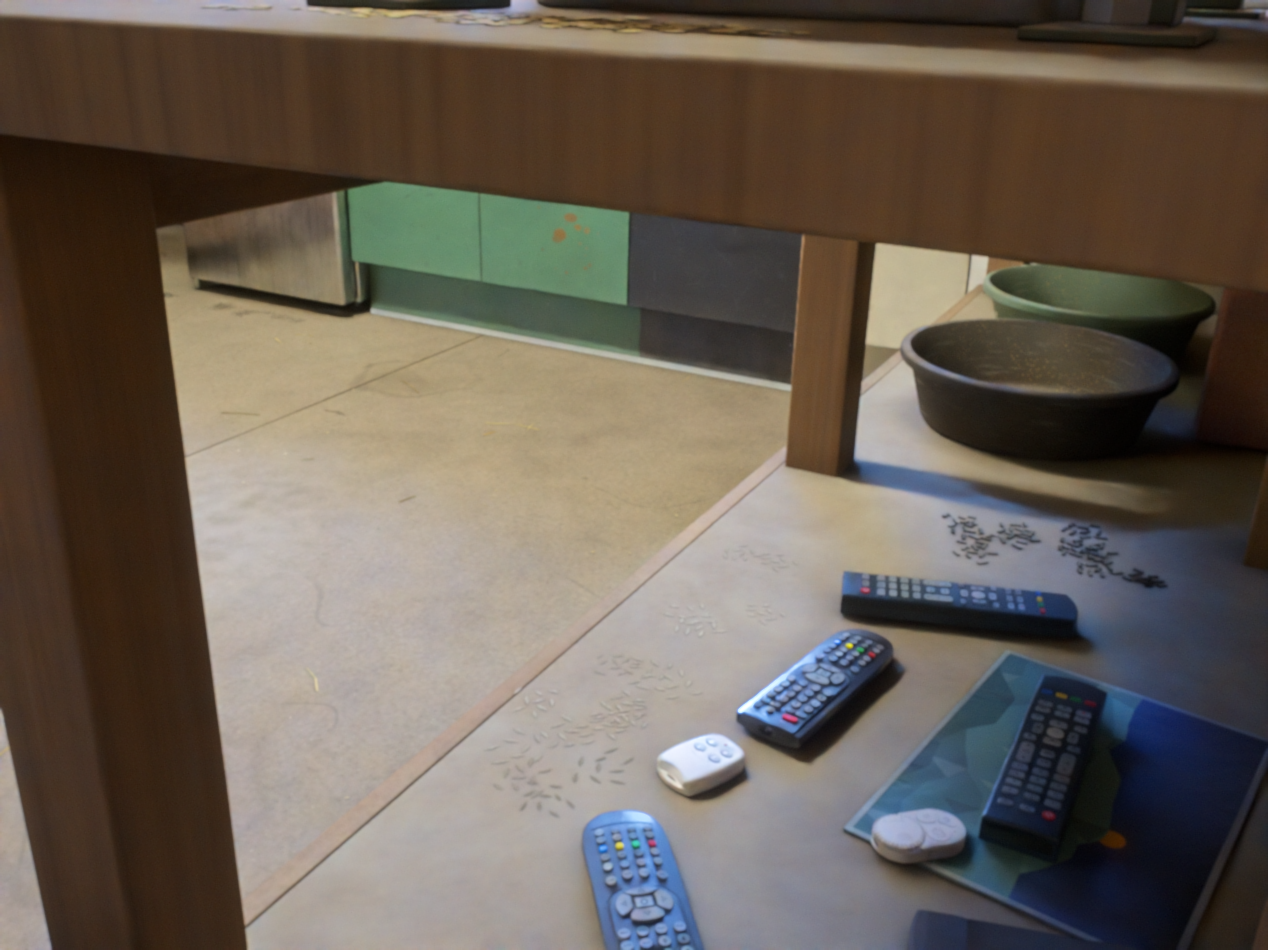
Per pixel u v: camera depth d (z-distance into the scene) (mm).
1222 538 1260
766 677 991
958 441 1497
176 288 3369
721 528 1253
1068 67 250
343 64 304
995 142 236
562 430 2412
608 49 271
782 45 299
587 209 2697
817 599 1116
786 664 1010
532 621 1707
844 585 1091
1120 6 342
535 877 767
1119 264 232
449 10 465
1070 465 1439
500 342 2964
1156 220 227
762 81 254
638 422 2466
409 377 2697
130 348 476
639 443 2357
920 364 1486
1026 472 1415
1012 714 945
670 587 1131
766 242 2519
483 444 2332
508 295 2957
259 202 608
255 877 1219
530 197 291
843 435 1375
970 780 866
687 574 1156
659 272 2663
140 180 464
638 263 2680
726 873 774
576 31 338
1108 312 2003
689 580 1144
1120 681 998
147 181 467
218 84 326
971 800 845
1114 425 1427
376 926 724
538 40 293
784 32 363
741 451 2331
